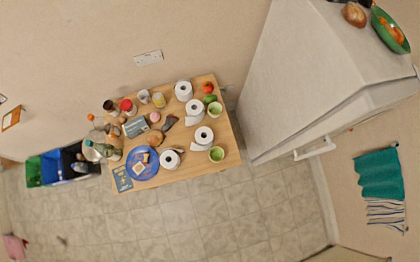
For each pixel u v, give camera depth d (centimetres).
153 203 162.8
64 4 42.8
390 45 37.3
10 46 41.4
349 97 43.6
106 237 152.2
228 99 165.9
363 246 99.8
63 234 149.9
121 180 95.8
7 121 73.2
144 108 107.4
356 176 110.3
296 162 172.8
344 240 126.9
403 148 65.1
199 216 159.9
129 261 146.3
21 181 163.6
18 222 147.1
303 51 57.2
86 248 147.5
